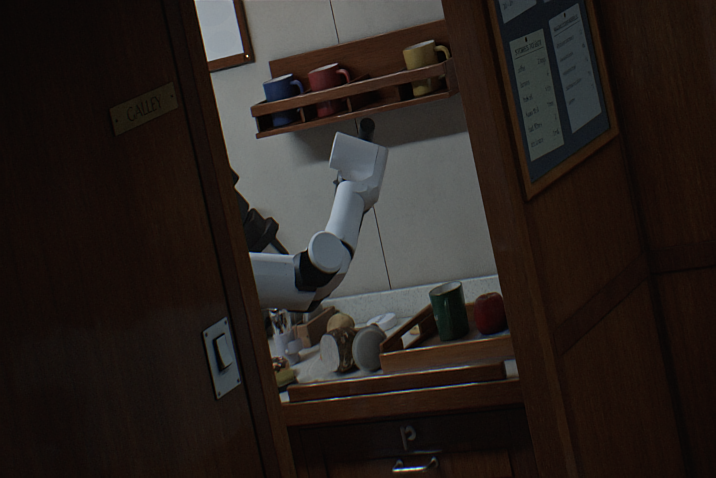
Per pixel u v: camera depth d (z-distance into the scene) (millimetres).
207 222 2793
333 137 4453
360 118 4400
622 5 3973
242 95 4584
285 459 2864
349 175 3780
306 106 4359
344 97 4329
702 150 3929
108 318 2581
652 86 3967
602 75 3958
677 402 4061
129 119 2672
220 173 2827
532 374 3614
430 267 4364
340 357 4060
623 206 3988
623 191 3999
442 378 3751
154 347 2653
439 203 4318
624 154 4019
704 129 3918
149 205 2687
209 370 2749
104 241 2596
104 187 2611
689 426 4059
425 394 3780
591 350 3773
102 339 2565
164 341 2673
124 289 2617
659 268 4026
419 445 3871
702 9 3873
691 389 4041
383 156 3762
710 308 3982
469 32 3558
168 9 2780
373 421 3925
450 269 4333
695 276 3989
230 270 2818
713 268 3962
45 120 2530
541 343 3593
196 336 2735
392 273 4427
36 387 2446
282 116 4402
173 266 2713
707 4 3865
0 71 2471
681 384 4052
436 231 4337
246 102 4581
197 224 2773
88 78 2615
